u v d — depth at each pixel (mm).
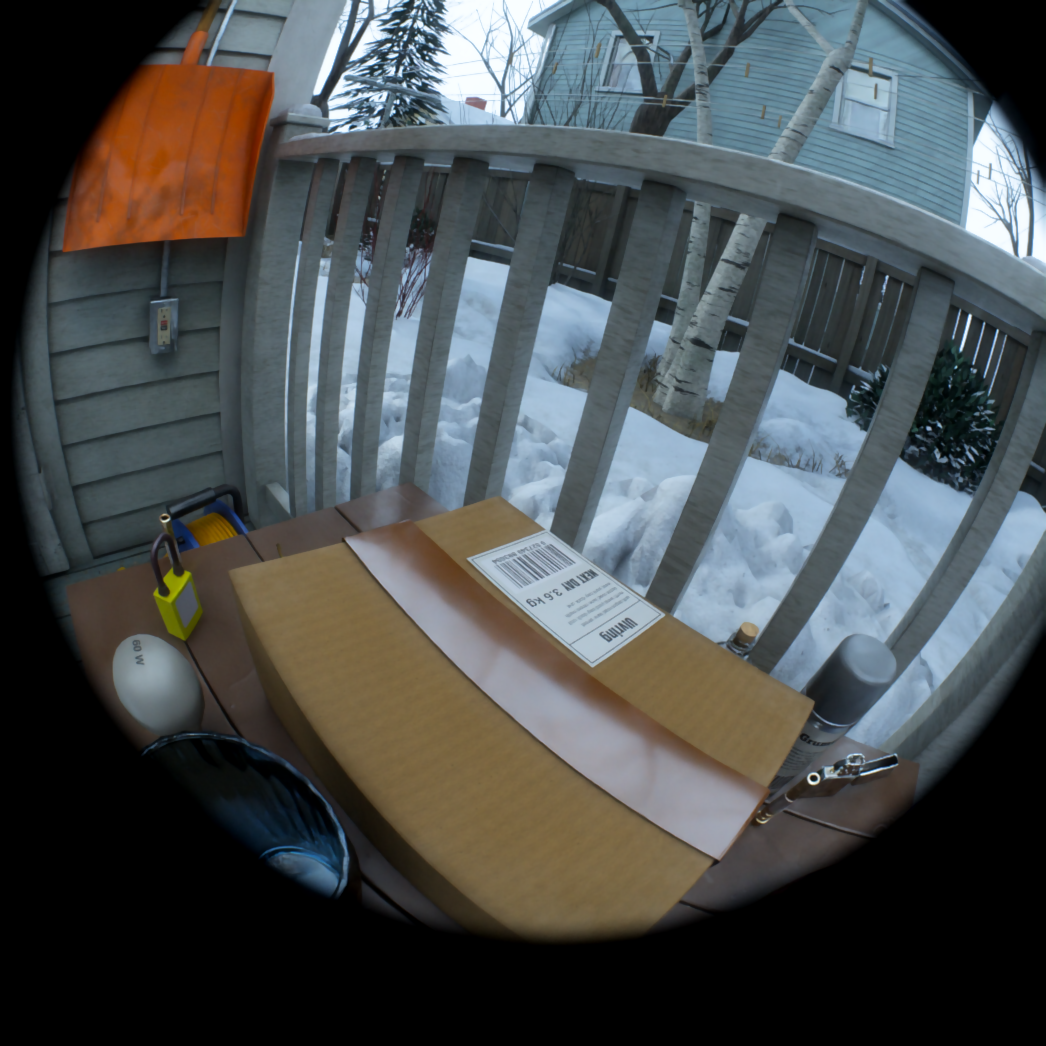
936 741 258
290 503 954
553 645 230
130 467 802
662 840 127
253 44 639
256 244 841
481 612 240
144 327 747
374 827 141
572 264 4988
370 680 181
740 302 4059
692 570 439
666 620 263
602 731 181
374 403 710
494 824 128
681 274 4335
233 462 1058
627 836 129
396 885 152
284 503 998
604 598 271
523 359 533
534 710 187
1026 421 234
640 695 207
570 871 111
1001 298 217
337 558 249
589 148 383
